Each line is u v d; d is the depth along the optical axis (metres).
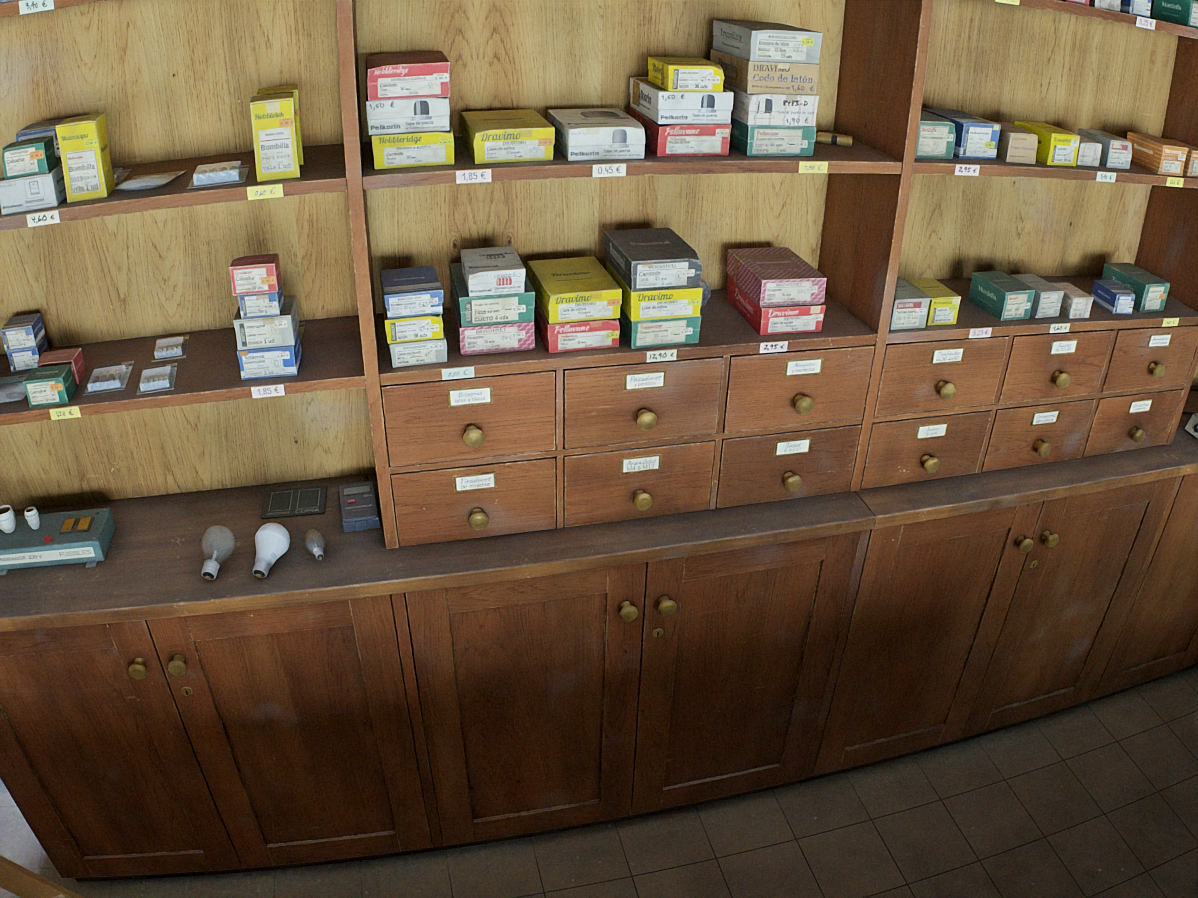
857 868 1.927
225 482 1.682
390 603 1.516
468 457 1.492
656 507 1.638
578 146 1.311
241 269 1.273
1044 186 1.804
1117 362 1.759
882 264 1.526
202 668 1.492
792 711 1.925
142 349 1.455
